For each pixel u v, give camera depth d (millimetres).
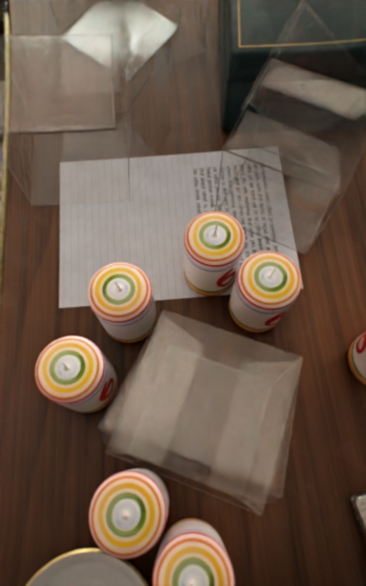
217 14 530
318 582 333
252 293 330
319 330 398
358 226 433
